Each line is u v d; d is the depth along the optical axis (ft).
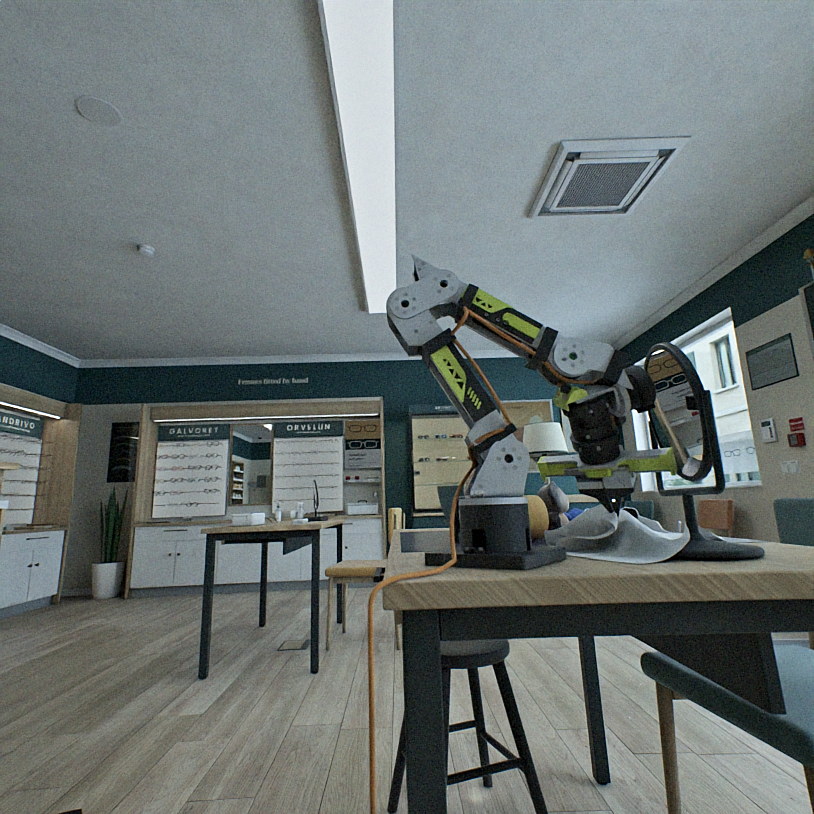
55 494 16.952
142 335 17.004
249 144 8.366
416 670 1.699
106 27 6.384
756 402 12.343
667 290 14.762
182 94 7.369
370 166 8.820
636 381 2.210
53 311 14.861
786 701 2.911
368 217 10.342
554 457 2.497
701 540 2.172
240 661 9.172
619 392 2.210
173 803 4.821
